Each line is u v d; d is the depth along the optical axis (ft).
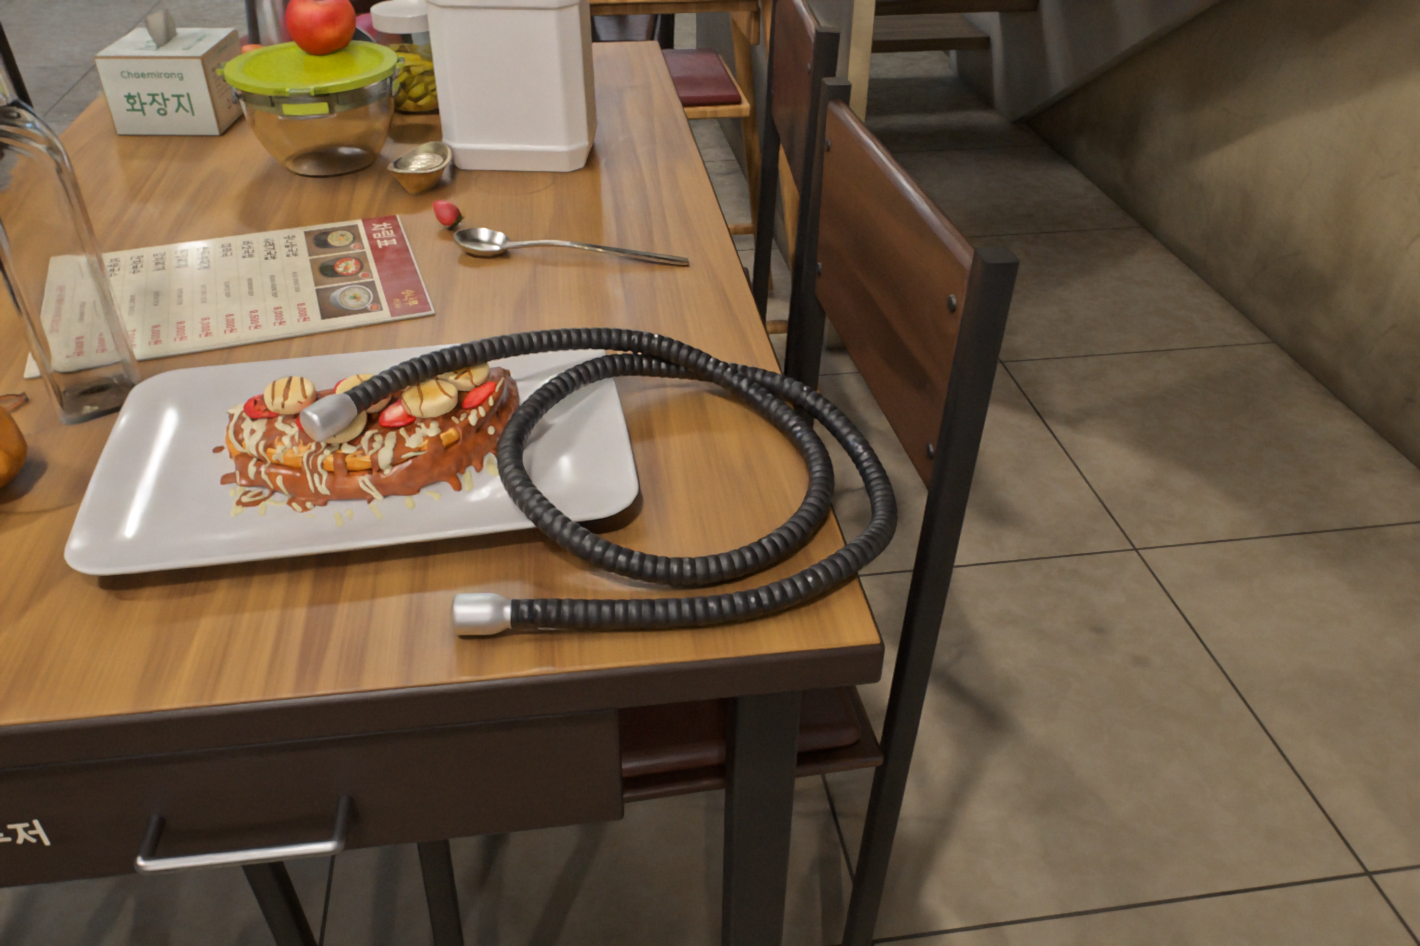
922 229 2.485
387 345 2.828
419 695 1.895
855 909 3.417
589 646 1.966
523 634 1.989
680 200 3.606
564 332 2.530
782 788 2.351
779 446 2.473
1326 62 7.001
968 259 2.275
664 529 2.233
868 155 2.799
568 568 2.135
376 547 2.156
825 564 2.060
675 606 1.974
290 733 1.904
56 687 1.880
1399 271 6.541
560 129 3.704
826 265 3.275
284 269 3.153
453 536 2.119
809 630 2.002
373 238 3.327
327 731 1.913
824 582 2.042
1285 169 7.469
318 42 3.684
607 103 4.398
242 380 2.601
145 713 1.845
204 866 1.931
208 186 3.677
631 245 3.324
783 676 1.988
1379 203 6.653
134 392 2.519
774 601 2.001
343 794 2.039
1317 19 7.049
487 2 3.473
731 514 2.274
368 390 2.276
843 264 3.105
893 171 2.666
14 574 2.111
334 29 3.674
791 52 4.138
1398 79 6.429
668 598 2.068
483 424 2.394
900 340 2.704
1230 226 8.121
